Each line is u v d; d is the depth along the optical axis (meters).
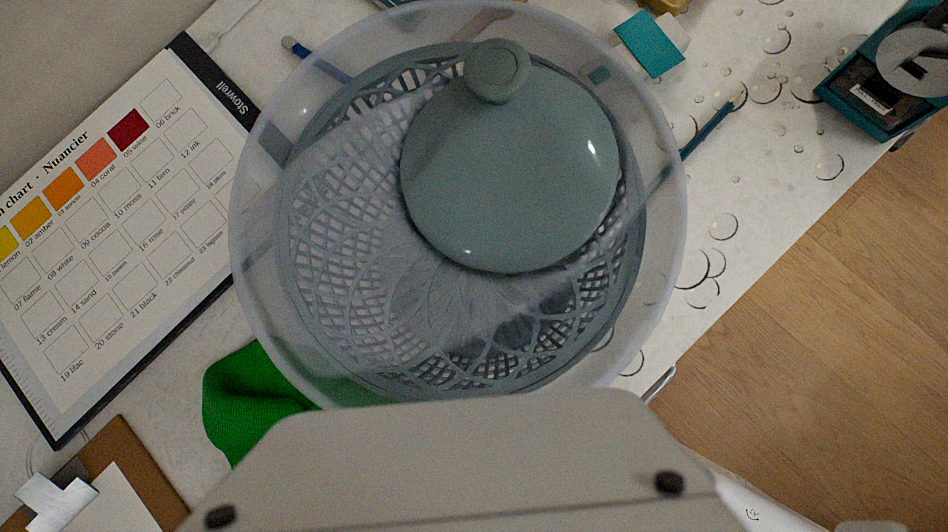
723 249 0.402
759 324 1.081
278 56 0.484
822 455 1.024
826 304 1.070
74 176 0.482
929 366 1.026
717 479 0.704
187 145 0.472
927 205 1.078
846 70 0.395
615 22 0.446
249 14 0.497
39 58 0.448
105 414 0.446
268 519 0.074
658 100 0.429
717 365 1.078
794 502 1.016
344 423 0.106
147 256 0.458
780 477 1.027
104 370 0.444
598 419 0.097
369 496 0.078
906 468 1.002
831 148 0.404
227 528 0.073
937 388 1.018
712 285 0.399
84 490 0.425
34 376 0.452
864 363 1.042
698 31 0.435
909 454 1.005
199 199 0.461
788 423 1.042
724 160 0.414
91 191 0.477
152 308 0.448
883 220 1.084
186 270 0.450
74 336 0.454
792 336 1.068
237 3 0.501
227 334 0.444
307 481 0.084
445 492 0.077
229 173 0.461
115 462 0.432
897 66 0.329
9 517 0.441
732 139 0.416
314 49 0.481
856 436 1.022
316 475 0.085
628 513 0.068
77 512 0.427
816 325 1.066
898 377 1.030
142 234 0.462
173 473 0.429
